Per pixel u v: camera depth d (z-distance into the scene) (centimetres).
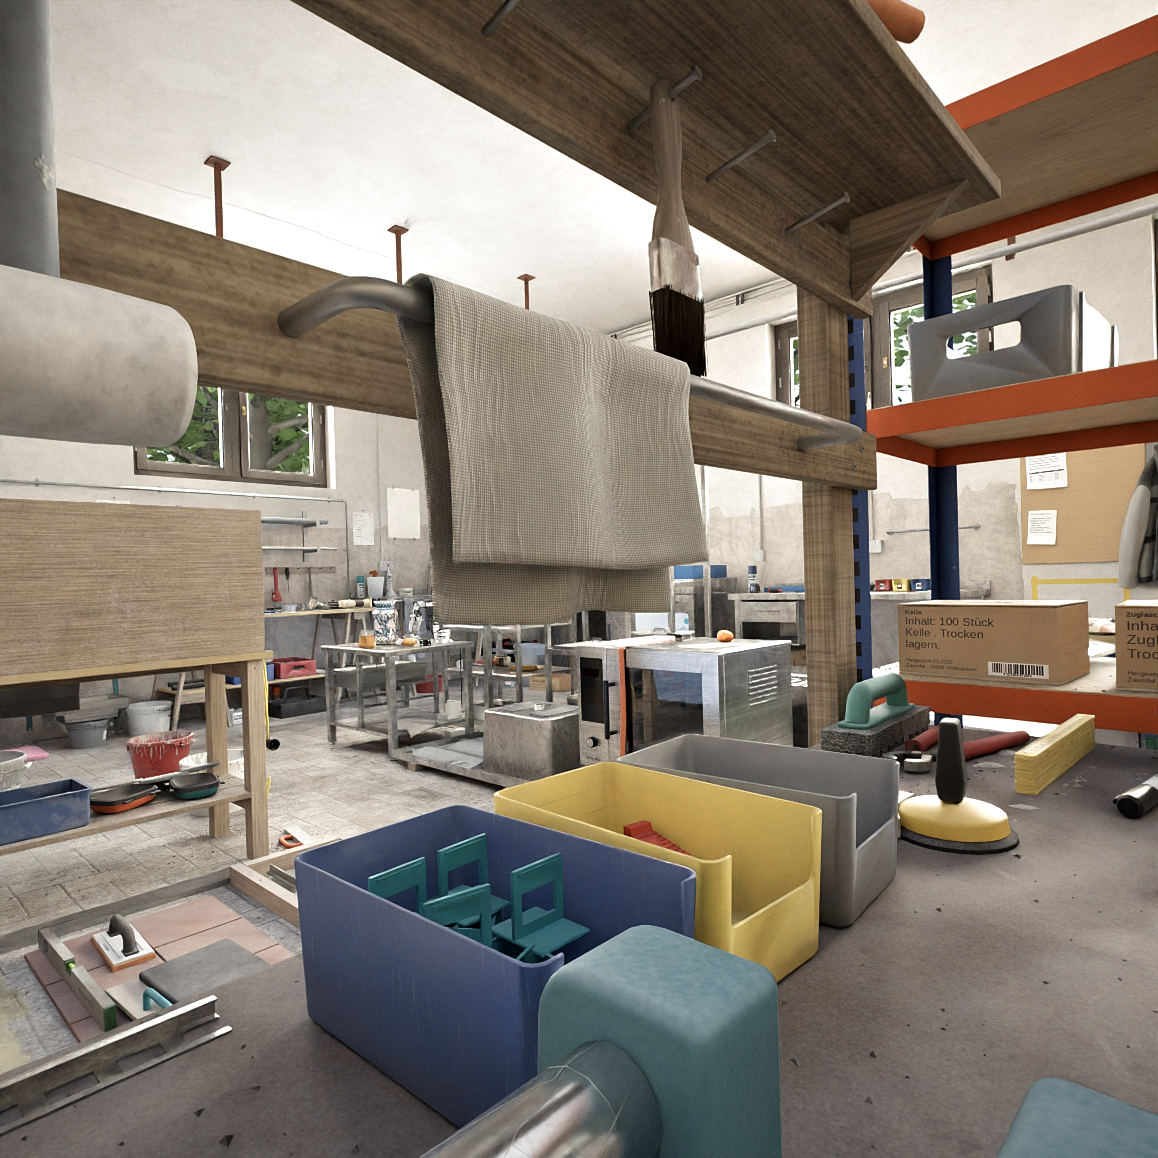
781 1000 34.4
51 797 228.6
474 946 25.4
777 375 587.6
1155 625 84.9
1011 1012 33.0
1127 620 86.6
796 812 39.6
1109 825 56.0
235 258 36.5
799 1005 34.0
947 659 101.3
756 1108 12.3
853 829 40.9
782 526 571.2
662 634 416.0
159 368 27.2
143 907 230.9
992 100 91.8
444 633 456.5
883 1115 27.0
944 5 295.9
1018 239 457.5
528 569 42.4
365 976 30.2
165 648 248.2
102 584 235.2
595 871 34.6
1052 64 87.4
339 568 663.5
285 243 484.7
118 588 238.4
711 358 611.6
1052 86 87.5
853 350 104.3
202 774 278.9
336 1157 25.8
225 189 417.3
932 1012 33.1
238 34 300.6
